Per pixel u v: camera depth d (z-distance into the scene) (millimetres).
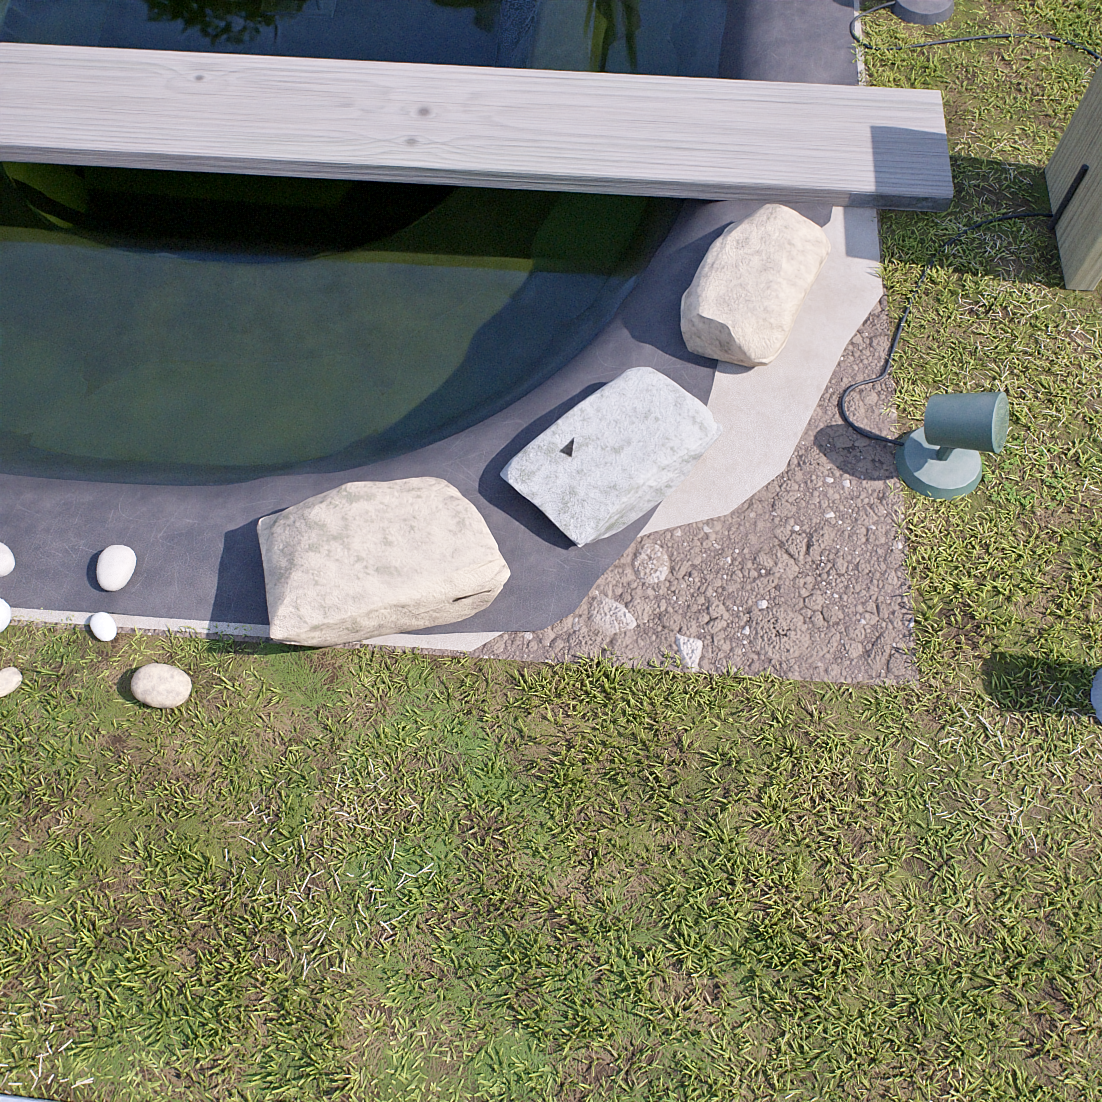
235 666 1312
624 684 1301
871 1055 1112
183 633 1331
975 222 1636
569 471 1375
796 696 1294
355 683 1302
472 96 1706
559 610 1338
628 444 1390
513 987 1144
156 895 1190
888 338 1536
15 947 1157
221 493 1447
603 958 1154
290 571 1246
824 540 1389
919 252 1594
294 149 1654
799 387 1497
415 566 1257
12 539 1386
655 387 1430
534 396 1521
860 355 1523
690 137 1665
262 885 1195
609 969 1155
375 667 1309
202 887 1194
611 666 1311
